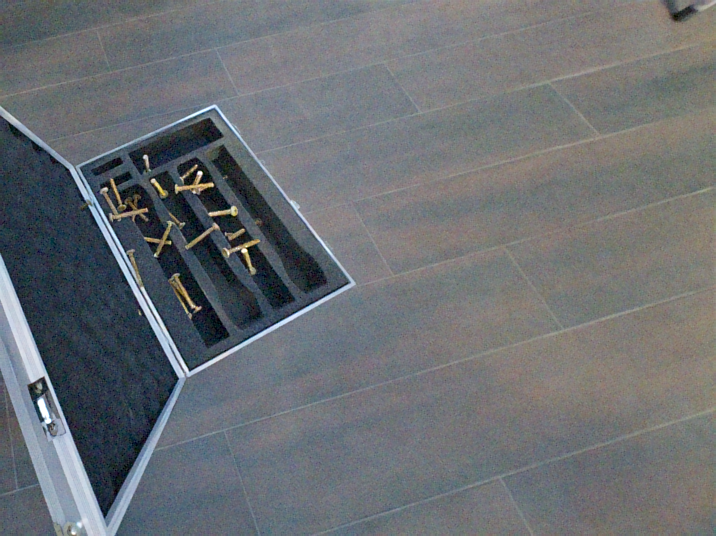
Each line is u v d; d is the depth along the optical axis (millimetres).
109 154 556
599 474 420
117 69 692
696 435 431
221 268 513
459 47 677
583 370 462
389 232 544
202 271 476
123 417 243
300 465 436
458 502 416
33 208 314
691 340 470
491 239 533
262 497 425
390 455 436
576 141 590
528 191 560
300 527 413
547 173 570
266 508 421
